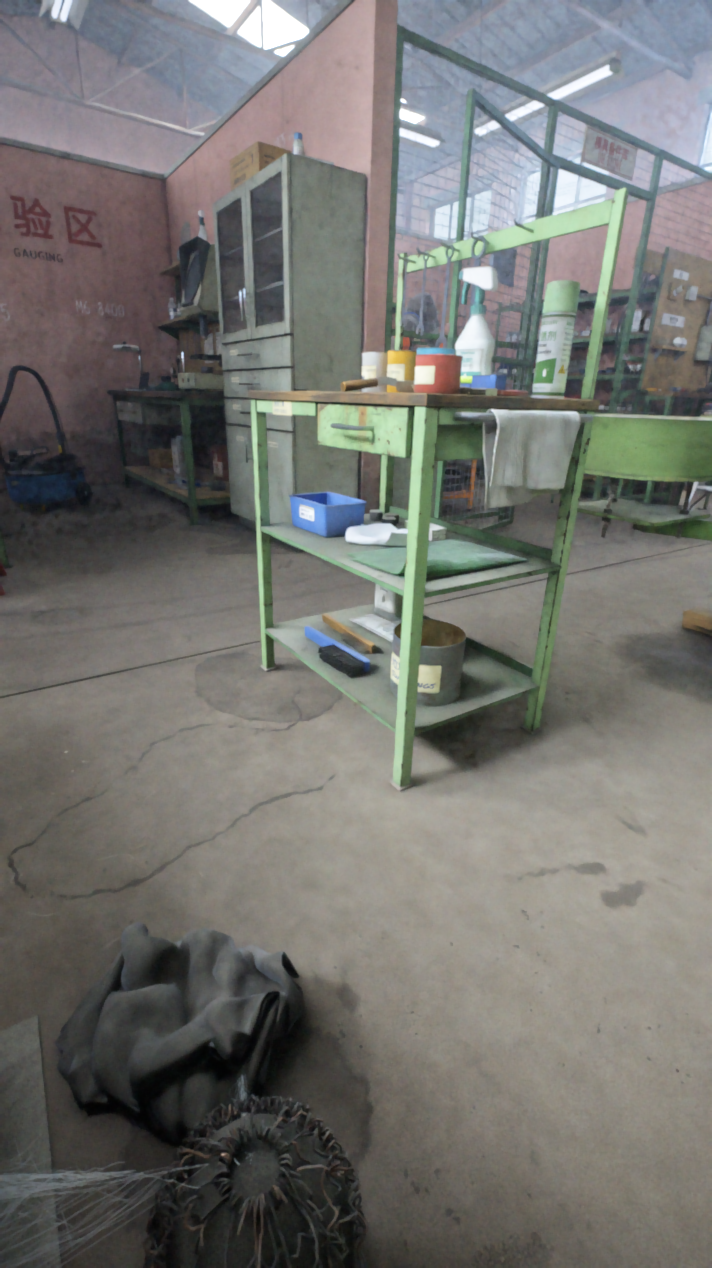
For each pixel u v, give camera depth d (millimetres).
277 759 1324
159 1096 632
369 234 2690
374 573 1184
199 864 1021
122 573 2645
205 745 1368
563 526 1257
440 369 945
